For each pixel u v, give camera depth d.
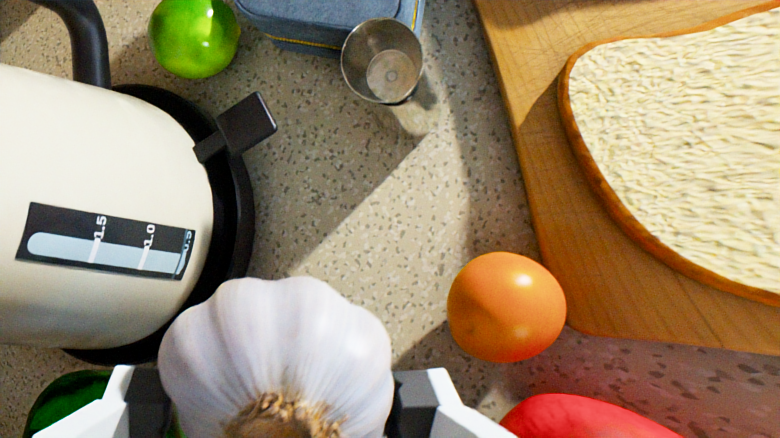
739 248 0.169
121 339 0.314
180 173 0.300
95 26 0.350
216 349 0.117
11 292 0.237
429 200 0.262
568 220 0.203
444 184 0.257
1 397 0.436
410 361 0.251
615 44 0.194
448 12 0.266
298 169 0.317
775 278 0.165
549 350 0.209
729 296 0.176
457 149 0.255
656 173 0.181
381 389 0.107
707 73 0.179
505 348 0.190
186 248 0.295
